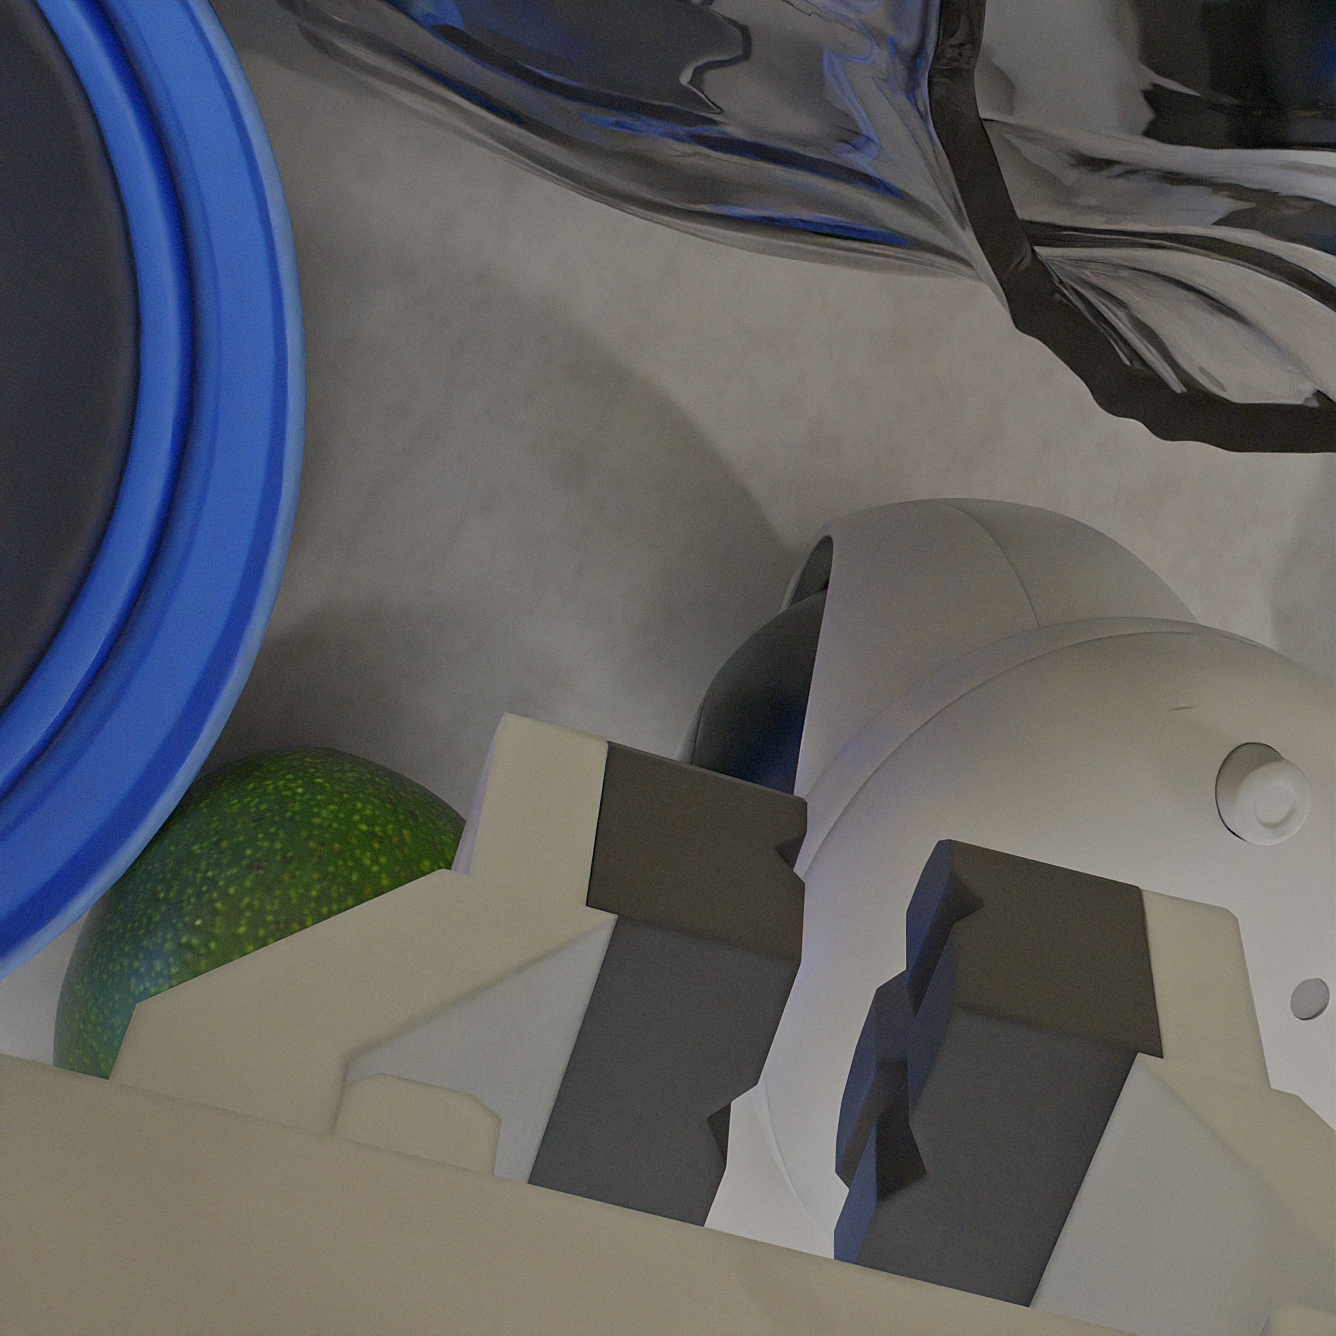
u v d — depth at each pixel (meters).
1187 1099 0.143
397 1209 0.104
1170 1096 0.143
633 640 0.465
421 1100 0.122
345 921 0.132
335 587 0.444
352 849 0.402
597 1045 0.144
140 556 0.418
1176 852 0.369
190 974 0.396
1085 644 0.379
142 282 0.414
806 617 0.434
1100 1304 0.147
